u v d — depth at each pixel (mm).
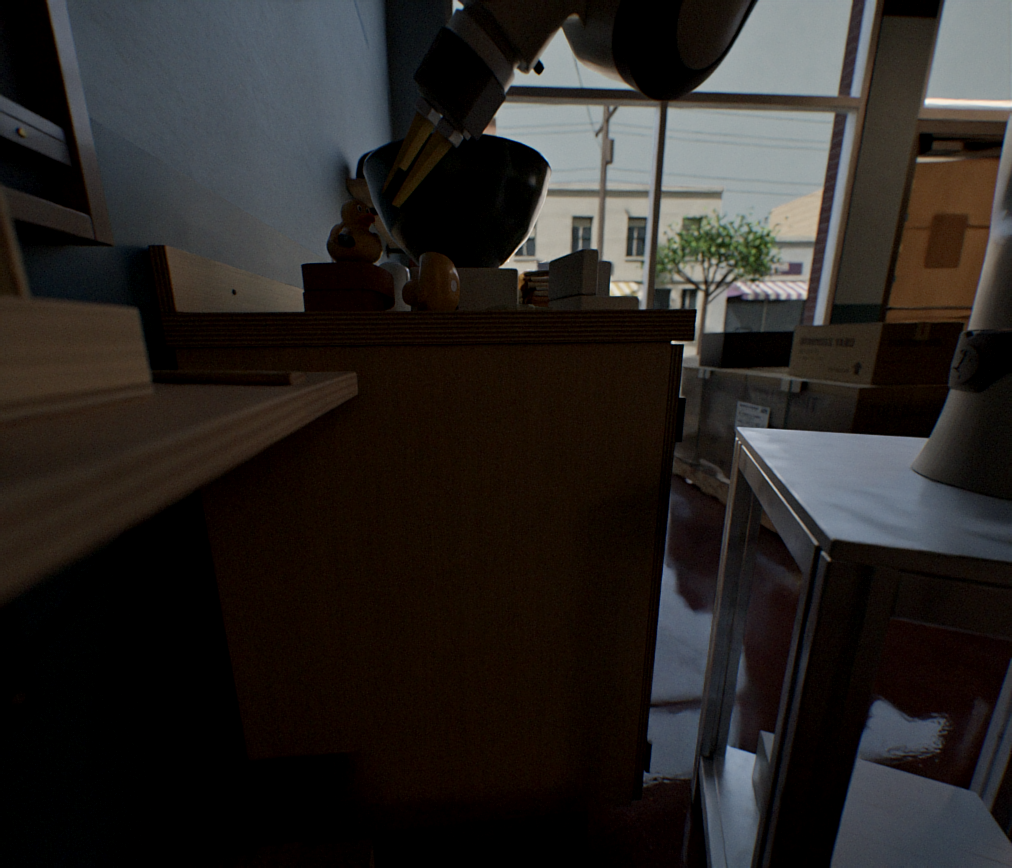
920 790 569
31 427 144
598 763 663
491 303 652
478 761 643
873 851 503
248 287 617
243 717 592
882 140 2664
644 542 579
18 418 147
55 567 93
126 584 402
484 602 581
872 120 2633
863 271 2847
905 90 2608
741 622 658
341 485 527
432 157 415
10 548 83
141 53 443
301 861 444
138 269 429
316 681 588
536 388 518
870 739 902
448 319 480
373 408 508
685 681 1059
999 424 356
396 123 2430
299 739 608
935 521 310
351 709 603
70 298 352
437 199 576
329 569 551
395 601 570
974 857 496
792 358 1848
